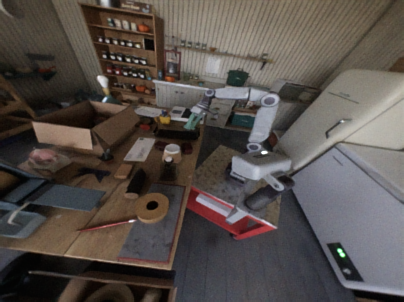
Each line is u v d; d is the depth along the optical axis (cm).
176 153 67.5
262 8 179.5
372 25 180.9
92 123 85.7
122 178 59.7
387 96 93.5
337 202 108.6
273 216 71.4
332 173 118.3
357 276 86.3
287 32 194.5
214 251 101.9
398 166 98.1
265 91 51.9
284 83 203.8
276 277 94.3
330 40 196.3
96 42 200.6
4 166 42.7
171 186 60.4
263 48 211.1
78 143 58.5
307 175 142.9
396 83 90.1
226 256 100.3
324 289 92.4
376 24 177.1
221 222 101.9
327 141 128.6
